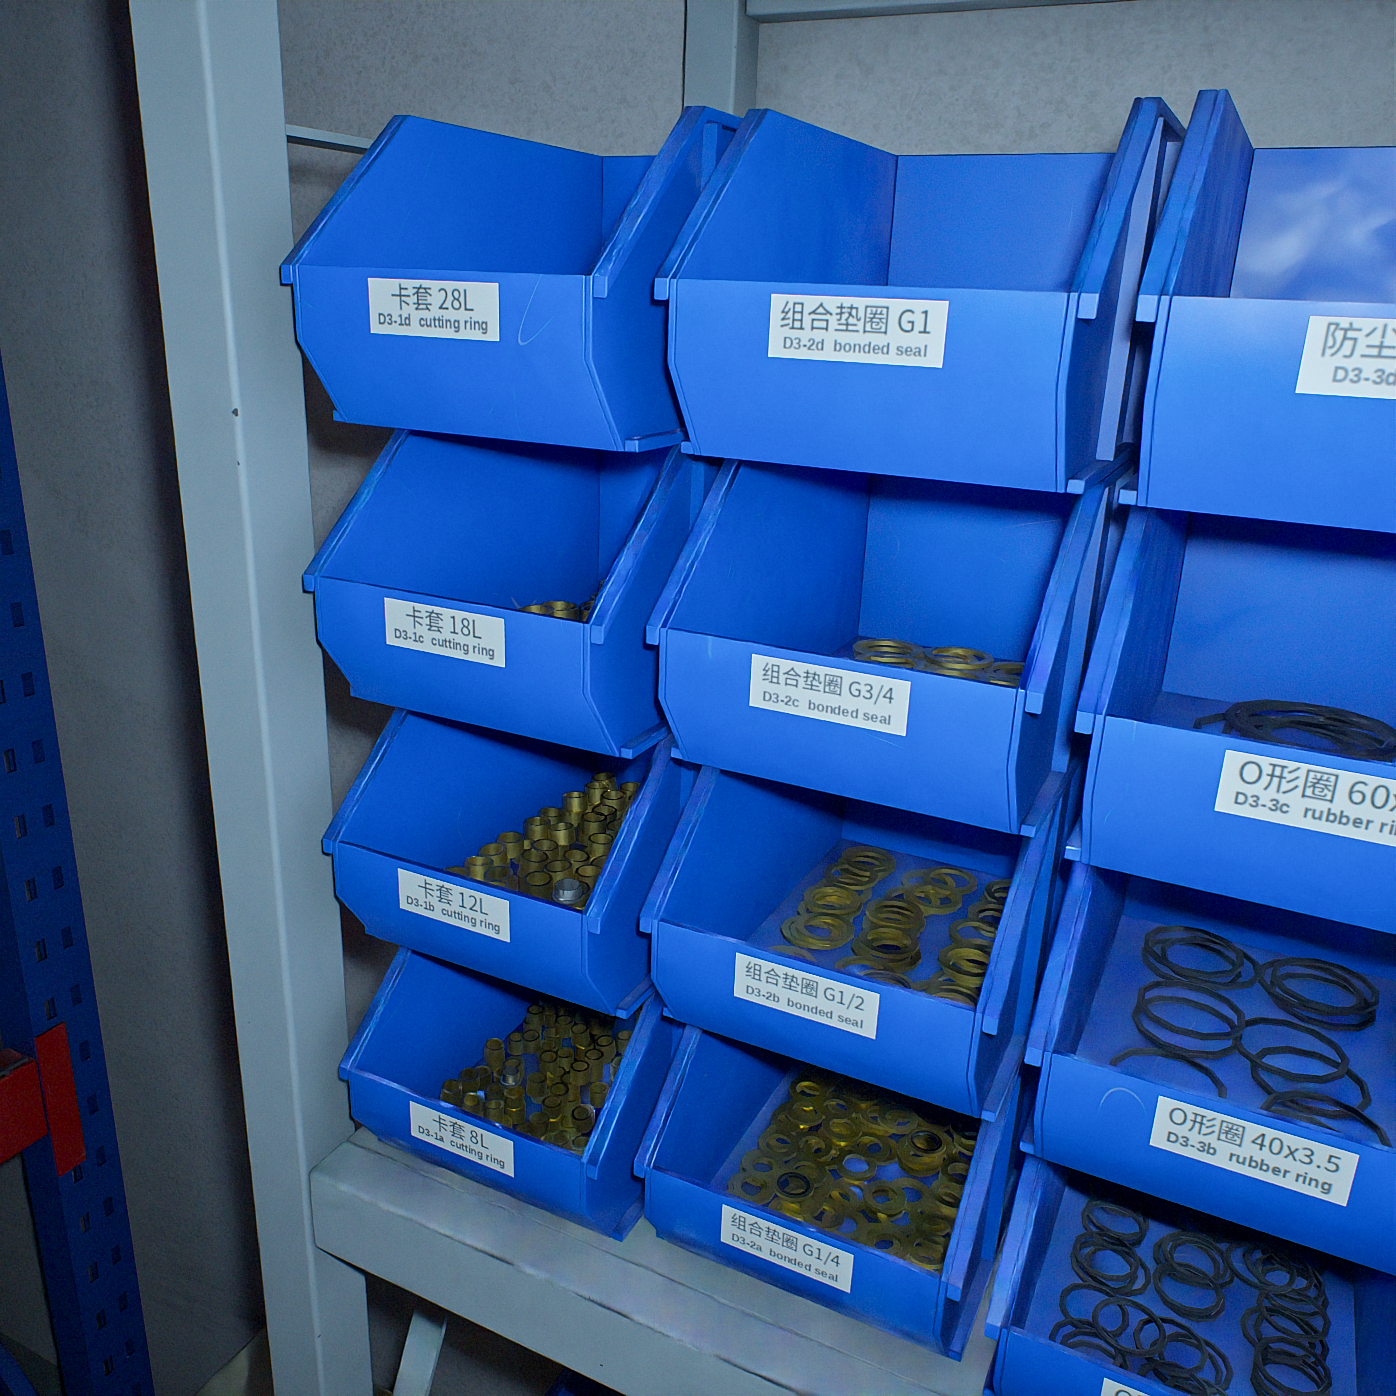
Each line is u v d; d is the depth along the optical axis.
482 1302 0.576
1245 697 0.573
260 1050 0.596
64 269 1.225
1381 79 0.698
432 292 0.442
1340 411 0.323
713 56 0.817
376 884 0.545
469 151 0.547
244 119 0.463
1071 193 0.557
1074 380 0.374
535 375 0.439
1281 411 0.330
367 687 0.537
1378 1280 0.504
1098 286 0.354
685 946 0.489
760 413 0.422
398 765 0.579
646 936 0.549
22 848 1.270
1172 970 0.570
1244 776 0.360
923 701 0.412
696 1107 0.570
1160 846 0.389
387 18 0.979
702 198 0.431
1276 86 0.722
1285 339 0.324
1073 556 0.419
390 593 0.492
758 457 0.439
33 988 1.312
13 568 1.205
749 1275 0.554
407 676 0.512
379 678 0.525
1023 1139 0.458
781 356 0.401
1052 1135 0.432
